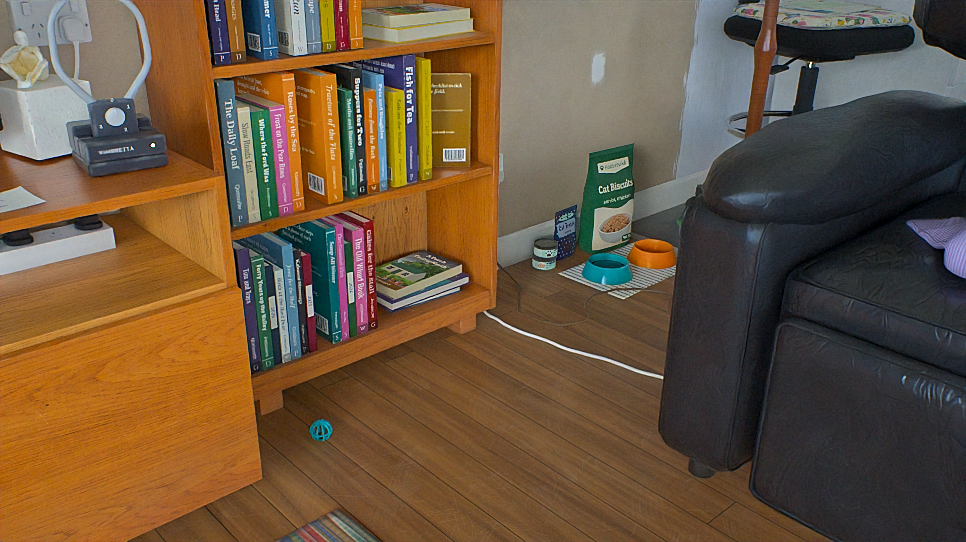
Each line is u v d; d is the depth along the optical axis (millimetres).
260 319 1600
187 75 1404
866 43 2308
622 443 1609
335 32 1520
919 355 1127
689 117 2771
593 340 1983
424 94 1700
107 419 1196
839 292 1202
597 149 2503
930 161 1469
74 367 1140
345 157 1627
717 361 1356
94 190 1150
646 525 1400
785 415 1255
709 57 2741
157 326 1202
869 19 2316
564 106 2346
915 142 1407
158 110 1533
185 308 1223
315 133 1588
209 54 1360
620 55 2439
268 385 1647
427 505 1439
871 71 2764
